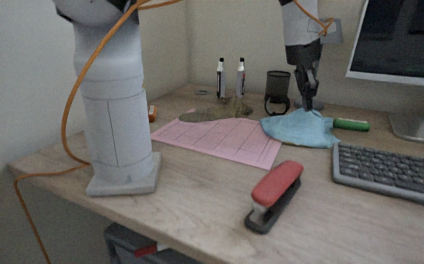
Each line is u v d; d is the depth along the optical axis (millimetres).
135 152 375
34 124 500
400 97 736
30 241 544
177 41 899
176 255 529
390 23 563
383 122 680
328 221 344
